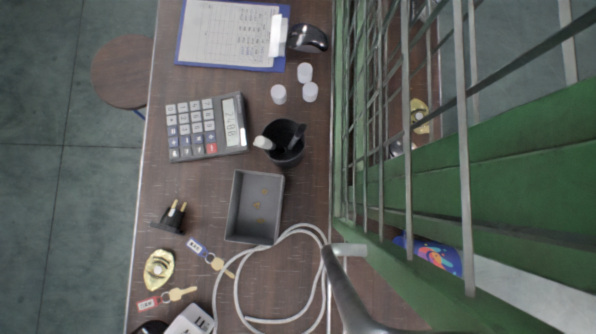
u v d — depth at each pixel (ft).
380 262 0.652
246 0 1.898
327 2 1.900
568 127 0.331
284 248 1.693
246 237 1.628
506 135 0.432
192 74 1.829
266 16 1.871
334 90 1.821
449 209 0.522
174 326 1.466
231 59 1.831
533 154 0.336
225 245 1.693
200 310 1.627
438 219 0.448
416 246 1.483
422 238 1.705
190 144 1.705
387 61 1.194
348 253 0.784
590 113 0.306
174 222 1.586
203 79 1.825
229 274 1.665
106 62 3.114
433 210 0.585
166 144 1.769
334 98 1.779
